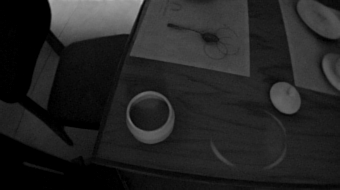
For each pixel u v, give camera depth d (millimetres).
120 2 1627
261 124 396
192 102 416
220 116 404
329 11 546
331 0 606
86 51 824
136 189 1018
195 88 430
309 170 353
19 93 539
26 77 588
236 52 473
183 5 542
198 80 438
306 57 475
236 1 557
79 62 801
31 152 455
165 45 478
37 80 1295
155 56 464
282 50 481
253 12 539
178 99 419
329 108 412
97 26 1505
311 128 392
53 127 811
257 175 353
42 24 662
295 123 397
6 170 323
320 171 351
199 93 425
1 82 470
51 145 1105
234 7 544
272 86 426
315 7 558
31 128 1145
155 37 489
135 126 319
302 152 370
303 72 454
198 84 434
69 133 1140
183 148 376
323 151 369
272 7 555
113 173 861
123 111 406
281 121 399
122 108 409
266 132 389
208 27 506
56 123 714
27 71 597
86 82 759
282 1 571
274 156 368
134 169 358
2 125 1145
